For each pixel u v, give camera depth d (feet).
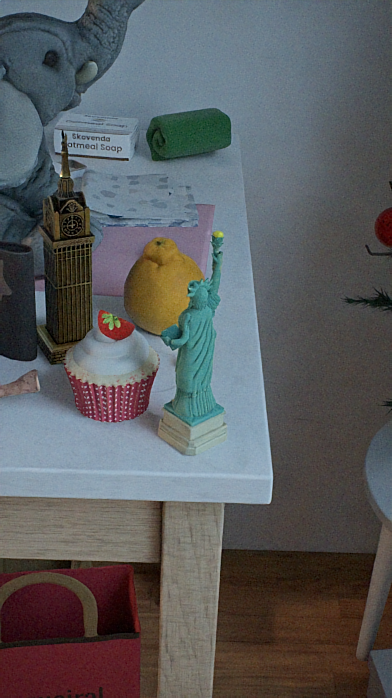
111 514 2.561
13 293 2.631
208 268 3.239
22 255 2.576
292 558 5.506
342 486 5.326
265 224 4.609
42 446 2.415
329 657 5.118
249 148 4.436
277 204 4.562
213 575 2.622
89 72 2.994
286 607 5.400
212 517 2.530
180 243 3.387
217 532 2.553
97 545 2.610
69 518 2.568
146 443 2.439
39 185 3.066
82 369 2.457
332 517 5.426
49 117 3.010
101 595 4.458
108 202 3.573
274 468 5.272
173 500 2.381
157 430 2.486
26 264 2.590
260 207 4.570
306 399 5.065
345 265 4.707
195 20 4.173
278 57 4.244
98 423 2.502
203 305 2.274
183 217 3.525
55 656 4.072
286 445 5.201
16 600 4.408
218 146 3.999
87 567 4.369
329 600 5.454
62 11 4.158
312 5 4.141
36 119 2.950
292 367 4.975
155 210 3.544
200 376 2.352
